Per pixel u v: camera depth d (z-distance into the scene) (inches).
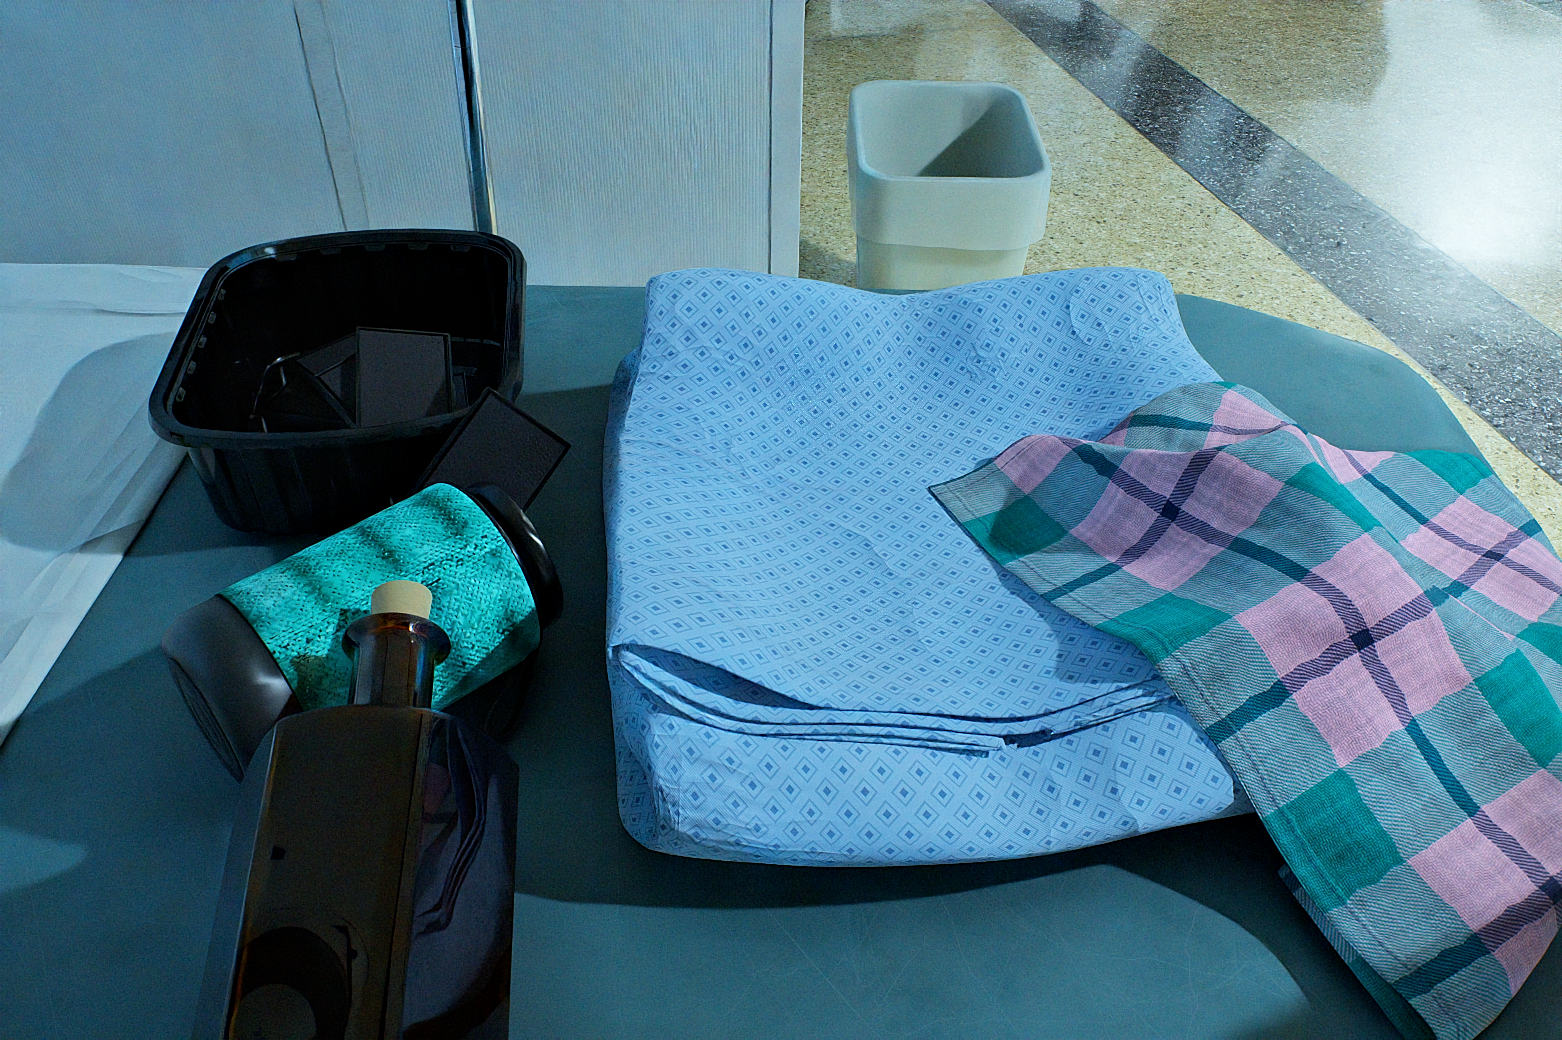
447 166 62.65
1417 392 26.36
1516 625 20.57
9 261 66.36
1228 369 26.90
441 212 64.26
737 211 64.03
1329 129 111.46
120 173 63.14
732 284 23.20
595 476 23.72
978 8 136.74
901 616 19.18
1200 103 115.92
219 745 17.00
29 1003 15.38
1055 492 21.27
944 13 135.28
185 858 17.02
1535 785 16.53
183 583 21.32
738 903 16.59
